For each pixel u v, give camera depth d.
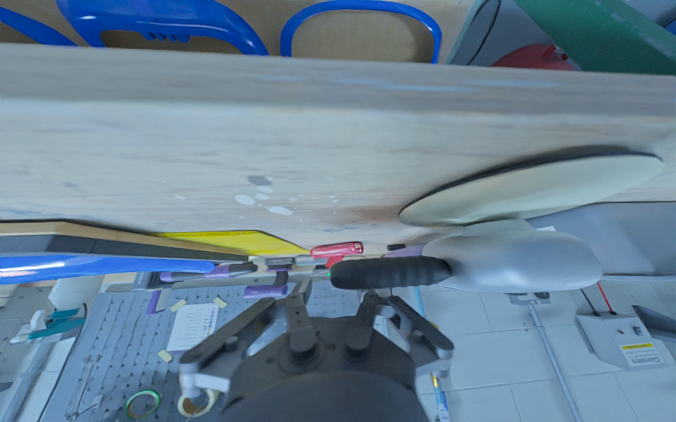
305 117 0.051
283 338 0.088
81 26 0.361
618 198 0.143
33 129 0.051
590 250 0.092
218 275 0.453
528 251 0.091
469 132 0.061
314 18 0.383
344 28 0.401
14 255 0.120
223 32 0.379
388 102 0.053
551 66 0.519
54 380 0.545
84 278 0.471
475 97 0.057
